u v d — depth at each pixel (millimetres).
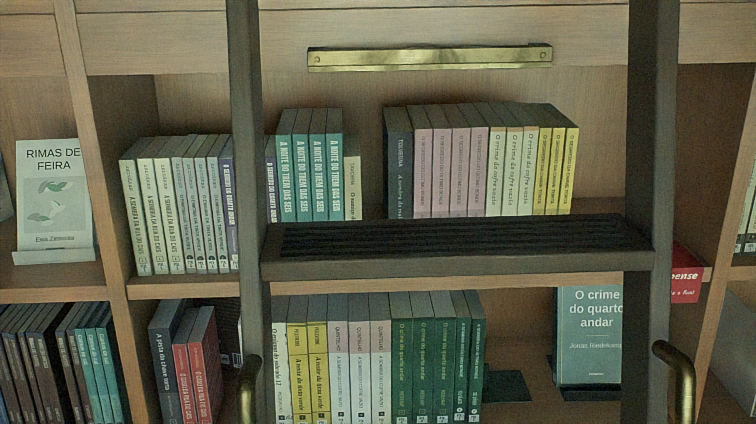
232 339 1229
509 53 819
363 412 1099
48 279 976
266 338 666
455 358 1070
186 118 1156
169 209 947
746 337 1131
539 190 963
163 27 819
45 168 1034
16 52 823
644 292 670
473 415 1109
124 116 974
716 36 852
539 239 661
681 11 838
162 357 1042
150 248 975
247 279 639
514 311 1335
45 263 1023
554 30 840
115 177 930
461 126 929
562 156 944
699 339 1033
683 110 1061
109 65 833
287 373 1063
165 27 819
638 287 684
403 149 930
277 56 838
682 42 853
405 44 839
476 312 1053
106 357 1035
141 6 812
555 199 968
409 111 1008
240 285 640
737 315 1156
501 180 952
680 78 1068
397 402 1096
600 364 1181
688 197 1053
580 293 1170
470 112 998
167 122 1157
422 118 970
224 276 978
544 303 1331
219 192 938
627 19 839
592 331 1176
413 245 652
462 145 930
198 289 966
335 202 952
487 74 1148
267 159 926
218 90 1139
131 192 932
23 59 826
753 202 985
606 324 1175
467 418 1112
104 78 899
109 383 1054
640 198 673
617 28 842
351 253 638
